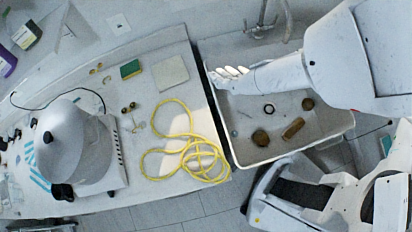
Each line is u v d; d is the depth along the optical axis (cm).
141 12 67.1
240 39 94.5
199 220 154.8
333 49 14.0
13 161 74.2
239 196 159.4
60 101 52.4
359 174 158.9
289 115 117.6
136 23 71.5
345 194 53.5
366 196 41.1
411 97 9.1
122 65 86.4
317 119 116.8
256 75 21.2
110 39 73.3
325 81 15.3
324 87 15.6
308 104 110.6
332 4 89.0
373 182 41.6
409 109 9.4
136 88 83.4
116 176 67.7
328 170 163.1
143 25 74.2
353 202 45.0
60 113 50.6
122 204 71.7
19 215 65.2
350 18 11.8
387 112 11.3
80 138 49.5
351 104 14.7
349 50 12.8
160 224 153.3
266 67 20.4
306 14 95.5
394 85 10.2
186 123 79.5
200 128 79.0
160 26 78.6
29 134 78.6
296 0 83.4
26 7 32.9
